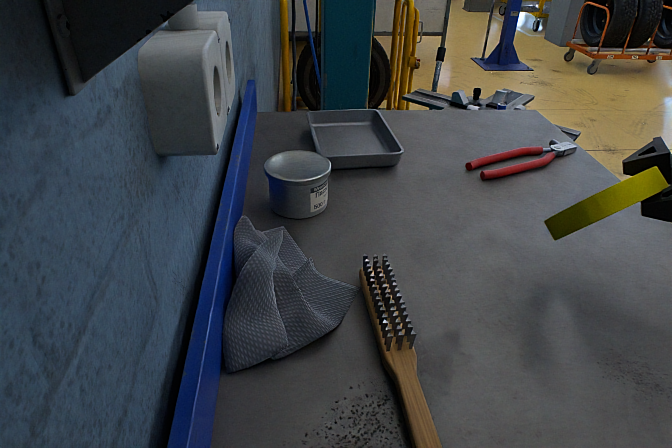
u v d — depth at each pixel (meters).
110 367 0.254
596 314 0.507
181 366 0.407
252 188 0.719
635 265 0.579
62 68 0.204
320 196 0.645
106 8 0.203
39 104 0.189
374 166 0.779
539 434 0.388
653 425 0.395
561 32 5.136
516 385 0.429
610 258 0.590
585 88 3.955
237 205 0.602
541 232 0.636
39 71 0.190
